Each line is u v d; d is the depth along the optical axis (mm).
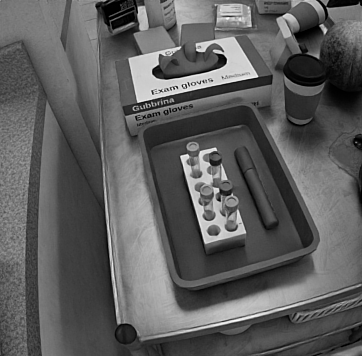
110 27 793
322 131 579
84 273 719
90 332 652
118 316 428
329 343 959
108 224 504
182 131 581
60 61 657
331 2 623
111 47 778
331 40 556
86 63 1144
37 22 580
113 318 859
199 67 592
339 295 417
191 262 476
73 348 541
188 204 526
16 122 616
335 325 703
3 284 441
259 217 502
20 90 659
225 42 630
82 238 768
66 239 658
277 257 421
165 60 563
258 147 566
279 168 501
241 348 706
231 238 455
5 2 531
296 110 560
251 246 479
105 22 787
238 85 574
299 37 734
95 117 1138
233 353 702
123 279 474
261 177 538
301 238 468
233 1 846
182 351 716
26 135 592
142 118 589
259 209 492
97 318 725
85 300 679
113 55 759
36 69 658
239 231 454
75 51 994
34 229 517
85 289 698
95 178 945
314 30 747
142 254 492
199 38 702
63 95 721
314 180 528
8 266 456
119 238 510
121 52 761
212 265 470
